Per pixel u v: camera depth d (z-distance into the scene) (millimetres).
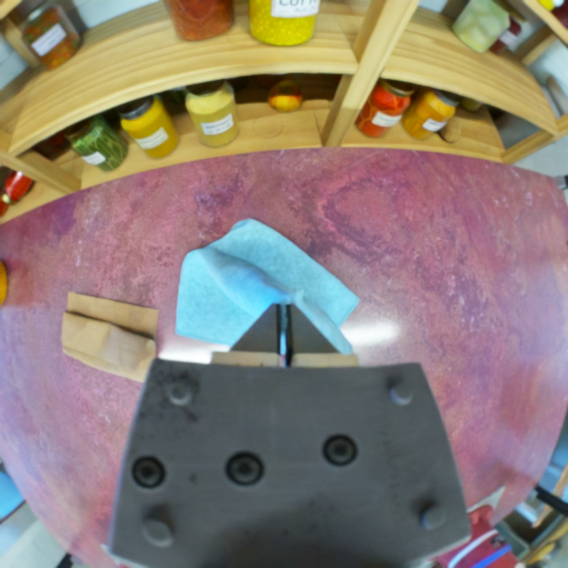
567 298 356
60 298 303
